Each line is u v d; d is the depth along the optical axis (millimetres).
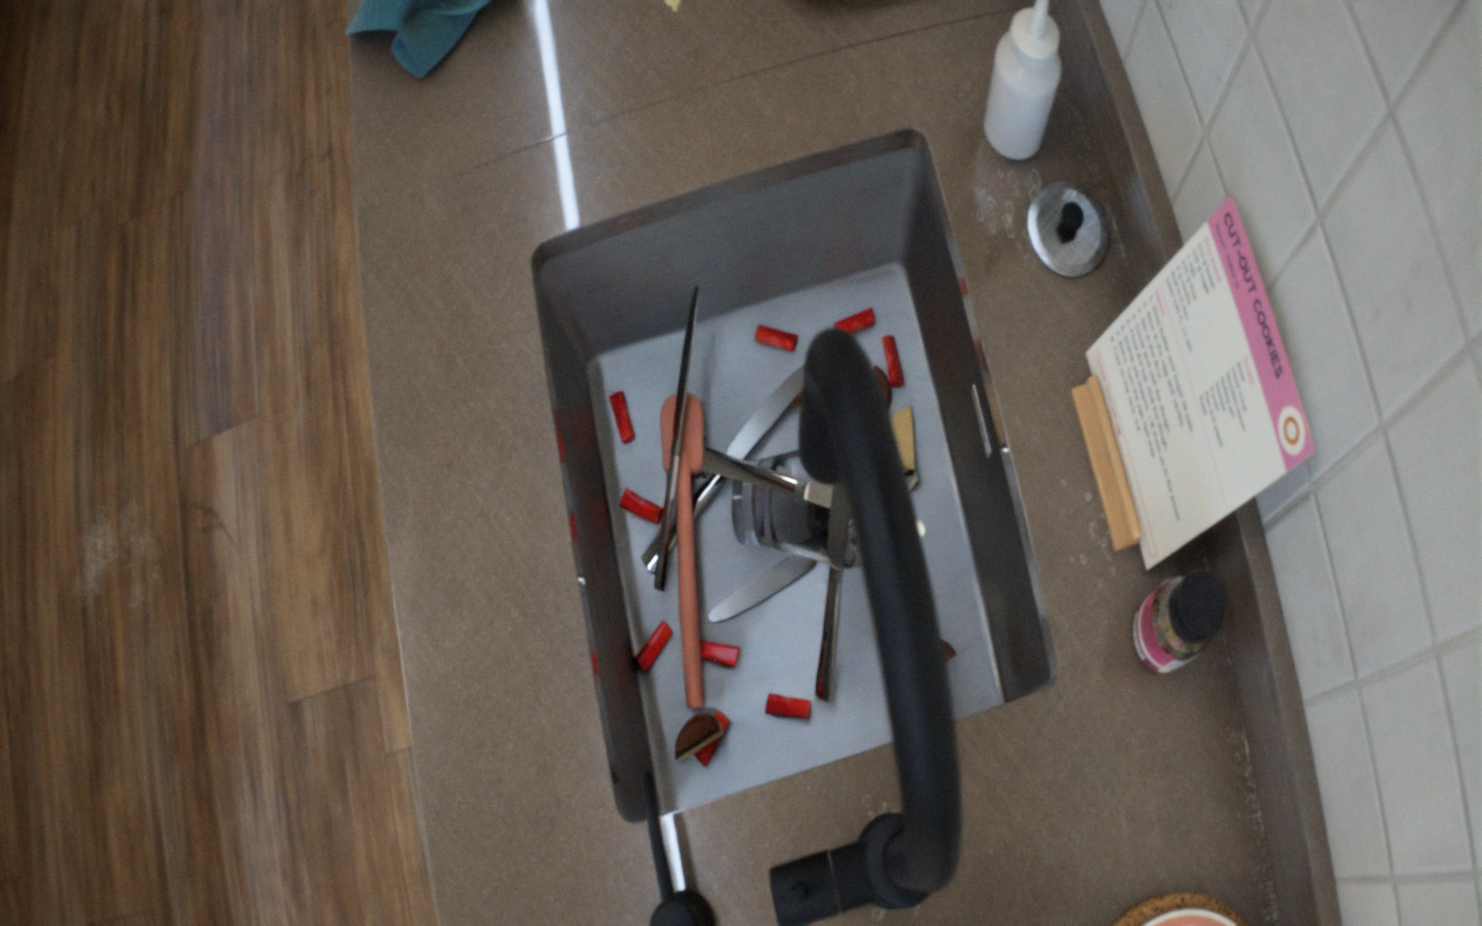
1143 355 779
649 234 953
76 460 1907
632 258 979
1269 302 641
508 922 812
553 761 831
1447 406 477
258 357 1907
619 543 1085
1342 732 664
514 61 939
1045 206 874
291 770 1771
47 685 1831
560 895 813
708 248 1000
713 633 1064
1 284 2004
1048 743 809
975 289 873
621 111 921
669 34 932
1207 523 739
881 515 438
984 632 1047
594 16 941
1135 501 818
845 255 1077
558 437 884
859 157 925
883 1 925
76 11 2127
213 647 1818
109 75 2073
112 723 1808
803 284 1107
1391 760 597
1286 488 696
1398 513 549
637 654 1054
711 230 975
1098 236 867
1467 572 483
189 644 1822
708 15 933
